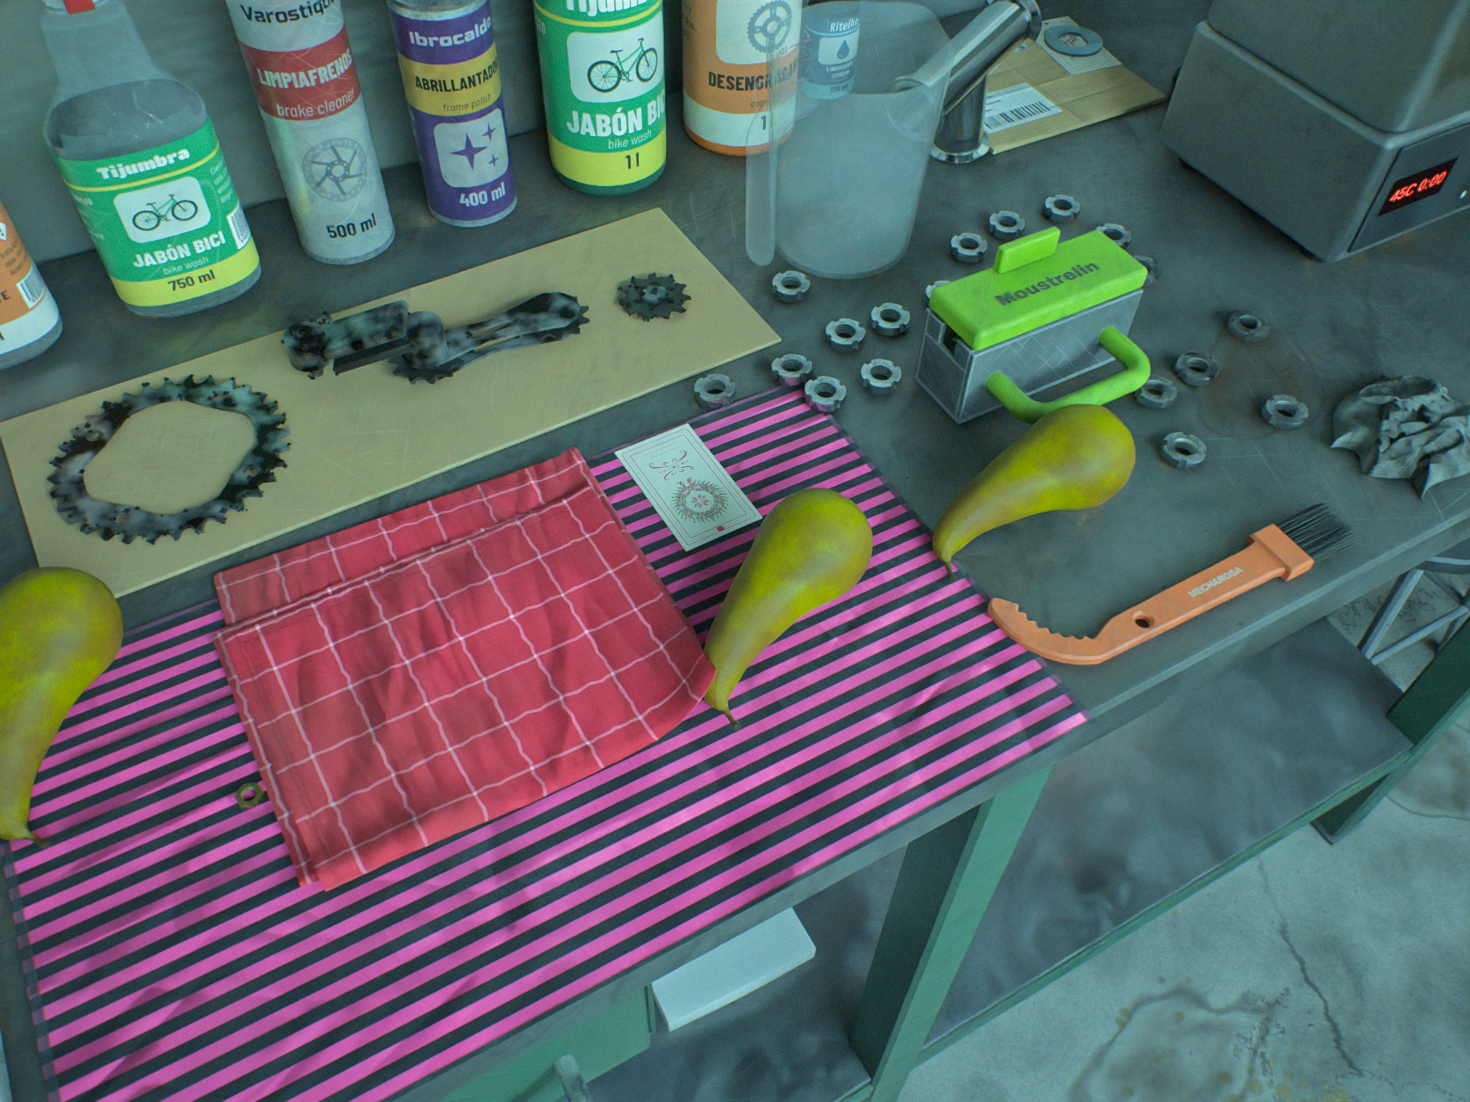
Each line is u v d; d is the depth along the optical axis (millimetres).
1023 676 624
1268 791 1304
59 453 708
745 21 841
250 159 860
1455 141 794
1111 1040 1366
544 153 926
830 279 835
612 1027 598
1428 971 1425
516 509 687
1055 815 1280
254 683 606
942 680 622
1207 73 863
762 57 864
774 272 838
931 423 745
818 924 1198
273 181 880
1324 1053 1362
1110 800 1293
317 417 732
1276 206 854
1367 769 1324
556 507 686
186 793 571
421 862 551
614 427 737
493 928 532
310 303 805
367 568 657
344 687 605
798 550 605
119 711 599
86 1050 496
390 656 618
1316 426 751
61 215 821
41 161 790
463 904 539
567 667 616
